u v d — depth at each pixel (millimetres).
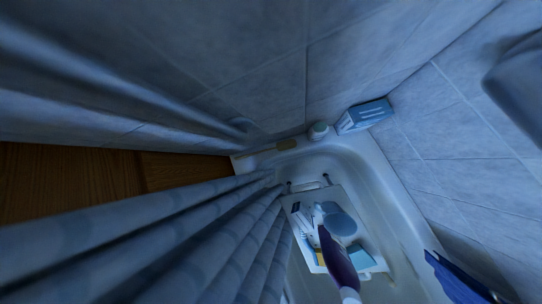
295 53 147
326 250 334
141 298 112
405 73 252
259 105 244
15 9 74
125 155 364
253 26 110
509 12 142
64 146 276
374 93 315
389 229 588
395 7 122
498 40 156
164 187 421
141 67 123
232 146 515
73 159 278
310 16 113
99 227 99
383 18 130
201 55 124
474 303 276
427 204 380
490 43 162
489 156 209
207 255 163
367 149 492
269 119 324
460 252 346
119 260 105
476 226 277
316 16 114
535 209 188
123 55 109
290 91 221
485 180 227
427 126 280
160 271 169
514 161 186
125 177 340
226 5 93
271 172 624
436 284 434
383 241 702
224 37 113
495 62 165
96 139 230
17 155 225
